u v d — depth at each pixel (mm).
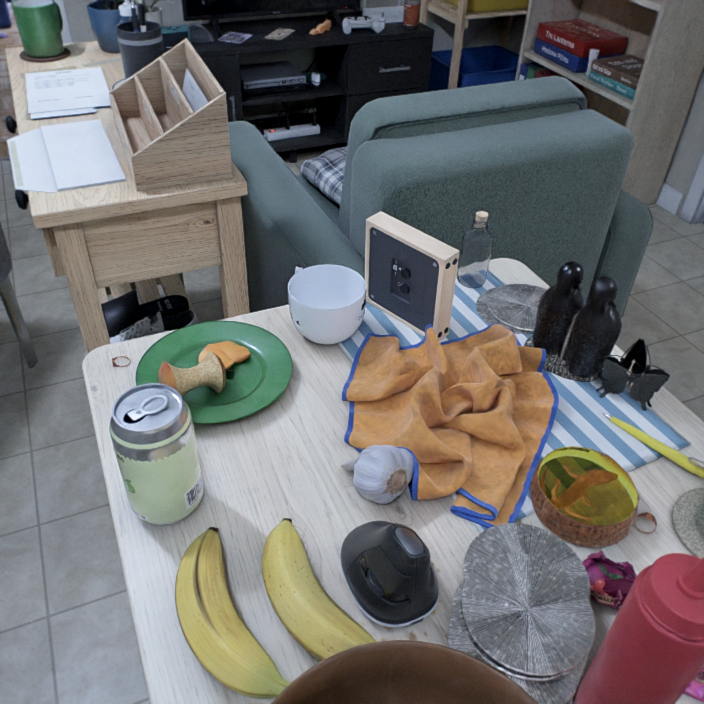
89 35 2645
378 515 624
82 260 994
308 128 2917
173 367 697
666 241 2512
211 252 1081
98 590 1363
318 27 2677
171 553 586
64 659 1255
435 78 3202
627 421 725
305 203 1379
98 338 1083
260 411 722
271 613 547
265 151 1568
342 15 2903
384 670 462
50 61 1389
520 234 1289
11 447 1644
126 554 584
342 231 1389
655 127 2484
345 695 462
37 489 1551
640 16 2585
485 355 729
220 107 939
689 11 2232
